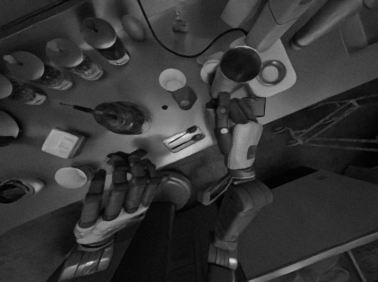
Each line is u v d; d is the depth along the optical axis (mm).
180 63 377
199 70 384
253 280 616
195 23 358
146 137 418
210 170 1418
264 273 620
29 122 386
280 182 1235
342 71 411
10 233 1432
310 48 390
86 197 155
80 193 445
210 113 414
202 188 1460
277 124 1352
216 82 284
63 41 273
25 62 276
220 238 369
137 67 372
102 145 414
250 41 326
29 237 1458
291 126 1367
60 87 346
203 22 359
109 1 279
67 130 364
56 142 376
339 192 872
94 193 162
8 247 1468
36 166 416
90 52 357
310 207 852
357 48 526
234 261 371
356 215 700
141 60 369
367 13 479
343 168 1519
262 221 894
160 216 954
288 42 383
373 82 1319
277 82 367
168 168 1382
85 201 153
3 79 282
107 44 281
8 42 277
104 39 277
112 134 409
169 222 908
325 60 401
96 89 378
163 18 351
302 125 1372
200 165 1398
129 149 423
